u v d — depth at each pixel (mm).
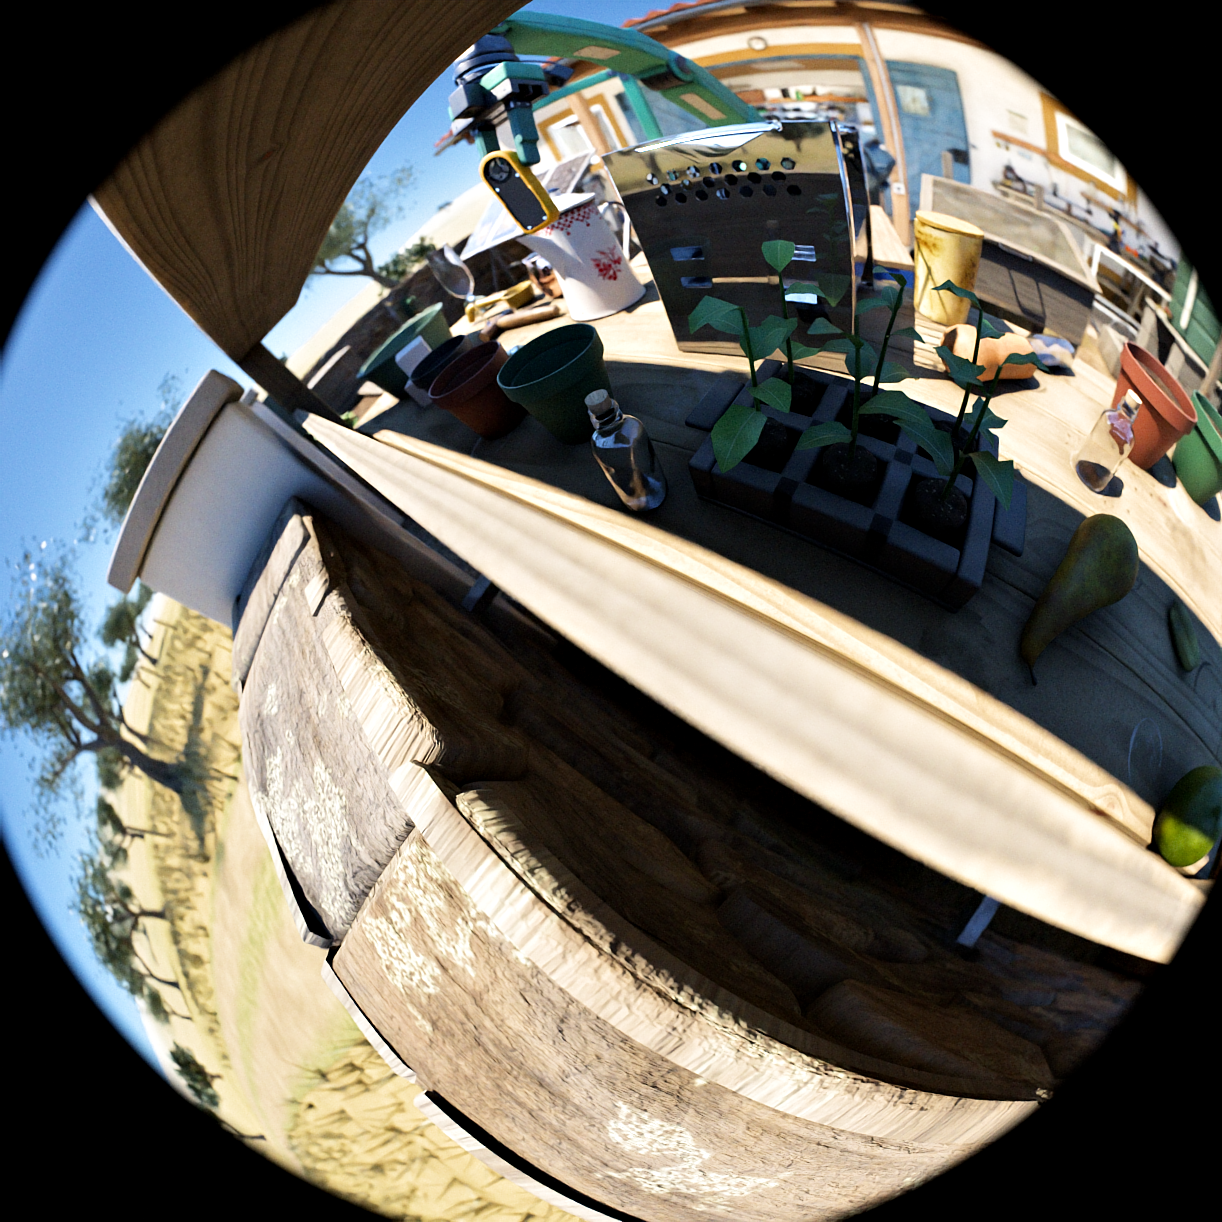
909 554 169
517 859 139
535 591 88
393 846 172
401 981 118
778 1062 61
